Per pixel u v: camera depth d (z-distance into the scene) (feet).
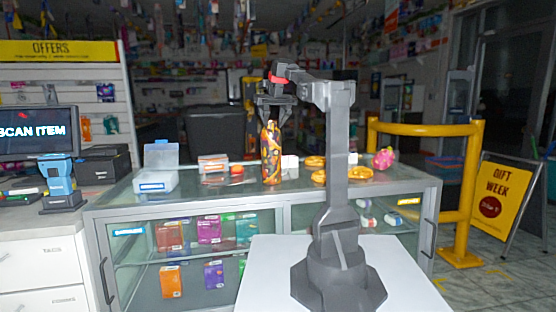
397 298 1.789
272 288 1.909
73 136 3.616
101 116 8.102
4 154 3.476
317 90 1.677
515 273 6.047
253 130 11.549
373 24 17.941
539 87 11.295
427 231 3.371
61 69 7.699
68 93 7.825
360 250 1.890
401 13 15.060
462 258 6.462
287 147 21.800
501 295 5.402
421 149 18.259
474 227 7.369
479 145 5.913
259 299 1.808
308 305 1.709
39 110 3.543
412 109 17.690
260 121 11.567
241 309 1.726
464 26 15.382
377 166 3.503
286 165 3.764
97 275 2.663
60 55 7.628
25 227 2.372
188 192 11.798
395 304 1.738
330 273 1.716
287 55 24.354
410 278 1.980
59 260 2.501
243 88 11.055
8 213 2.682
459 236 6.437
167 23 18.716
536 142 11.667
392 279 1.974
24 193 3.250
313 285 1.826
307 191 2.907
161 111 23.062
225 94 24.158
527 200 6.256
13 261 2.429
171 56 22.689
